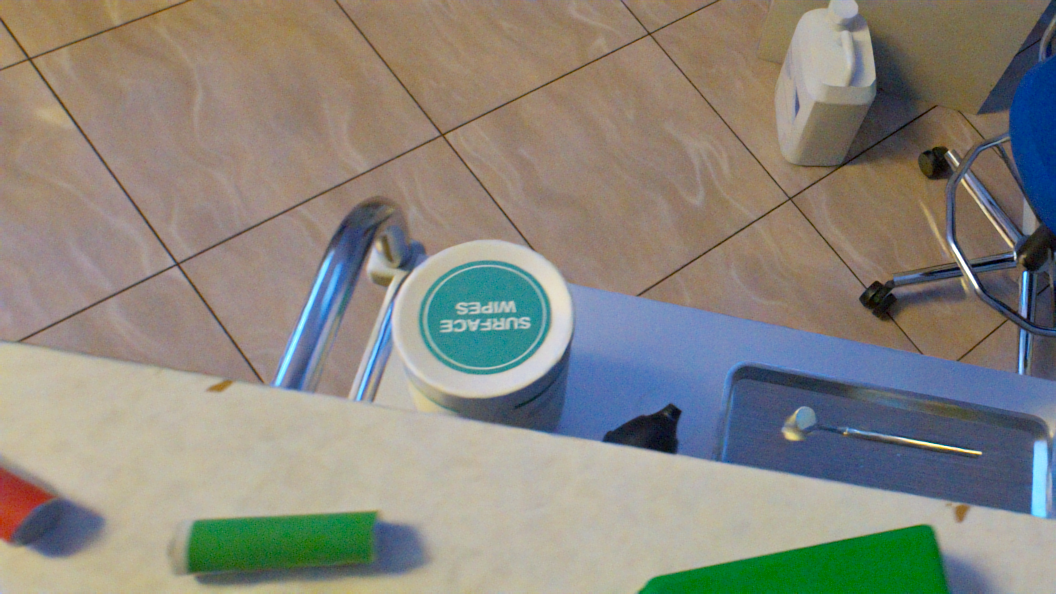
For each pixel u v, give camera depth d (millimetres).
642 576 331
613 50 1929
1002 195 2053
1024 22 1869
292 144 1670
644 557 333
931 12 1866
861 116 1821
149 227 1552
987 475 917
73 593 285
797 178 1927
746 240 1840
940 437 919
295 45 1745
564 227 1748
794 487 358
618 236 1770
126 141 1595
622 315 884
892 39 1938
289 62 1729
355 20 1797
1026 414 934
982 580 364
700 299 1766
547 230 1737
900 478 892
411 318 665
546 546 326
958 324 1896
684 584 306
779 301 1808
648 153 1857
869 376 928
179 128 1627
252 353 1519
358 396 716
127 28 1671
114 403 308
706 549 340
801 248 1866
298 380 655
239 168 1628
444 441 330
